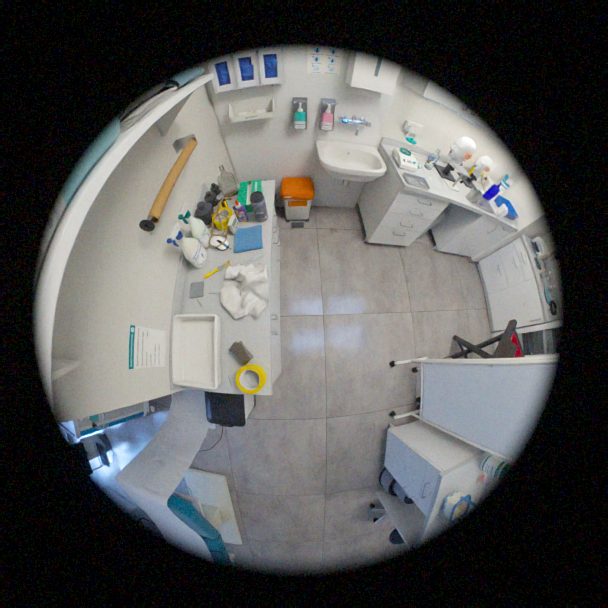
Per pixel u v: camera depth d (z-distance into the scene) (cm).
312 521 114.6
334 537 106.6
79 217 11.0
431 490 57.4
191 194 76.5
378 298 166.3
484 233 118.5
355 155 109.1
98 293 31.5
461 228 126.4
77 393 21.1
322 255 175.0
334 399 147.2
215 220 78.8
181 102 30.3
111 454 118.4
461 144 63.4
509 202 89.3
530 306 94.2
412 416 141.5
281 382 150.4
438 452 75.0
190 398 143.8
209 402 103.6
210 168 91.1
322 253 175.4
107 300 35.0
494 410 52.0
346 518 114.7
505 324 130.0
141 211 44.8
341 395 147.9
